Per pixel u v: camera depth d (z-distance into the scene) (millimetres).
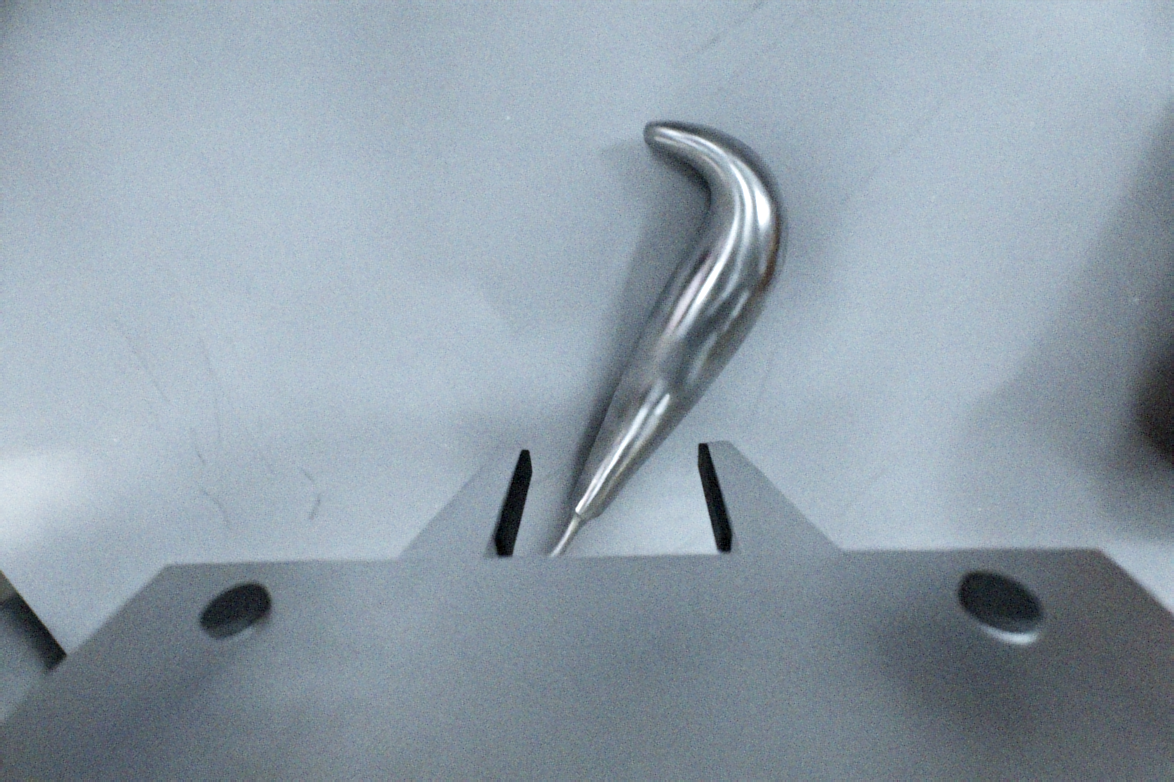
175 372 160
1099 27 95
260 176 130
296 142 125
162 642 50
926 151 107
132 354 159
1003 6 96
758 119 109
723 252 99
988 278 115
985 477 134
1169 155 101
